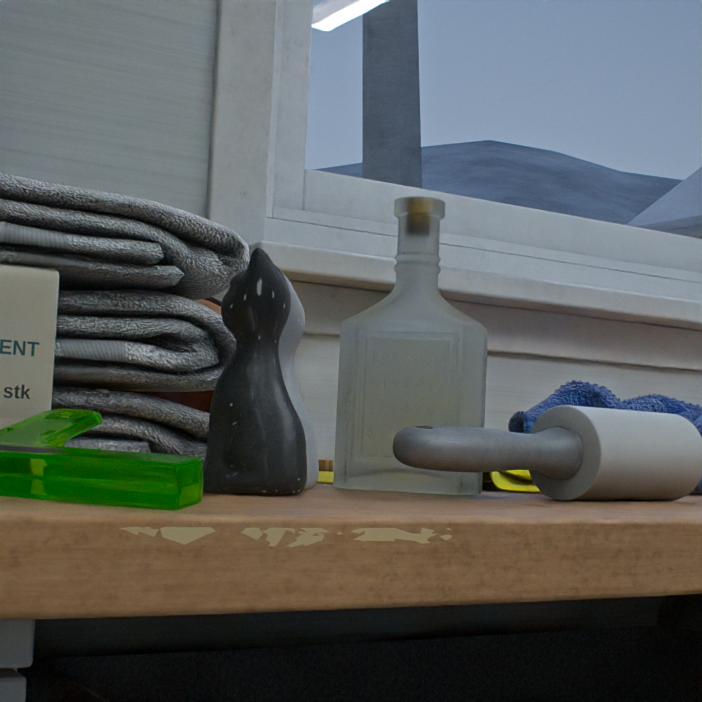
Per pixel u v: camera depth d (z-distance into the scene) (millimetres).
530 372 1280
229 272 685
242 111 1106
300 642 1124
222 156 1093
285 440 553
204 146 1096
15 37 1009
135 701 945
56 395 634
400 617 1182
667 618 1260
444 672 1099
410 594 450
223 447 556
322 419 1147
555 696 1165
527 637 1150
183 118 1086
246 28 1111
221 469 555
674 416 703
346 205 1330
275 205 1284
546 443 626
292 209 1278
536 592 481
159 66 1076
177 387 678
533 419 938
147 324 660
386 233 1339
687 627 1338
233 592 412
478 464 587
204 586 407
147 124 1068
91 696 592
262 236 1111
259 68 1117
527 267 1440
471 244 1399
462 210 1412
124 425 649
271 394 558
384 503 540
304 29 1312
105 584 389
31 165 1012
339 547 435
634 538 510
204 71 1099
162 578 399
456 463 577
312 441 631
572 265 1477
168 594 400
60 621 1007
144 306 661
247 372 559
